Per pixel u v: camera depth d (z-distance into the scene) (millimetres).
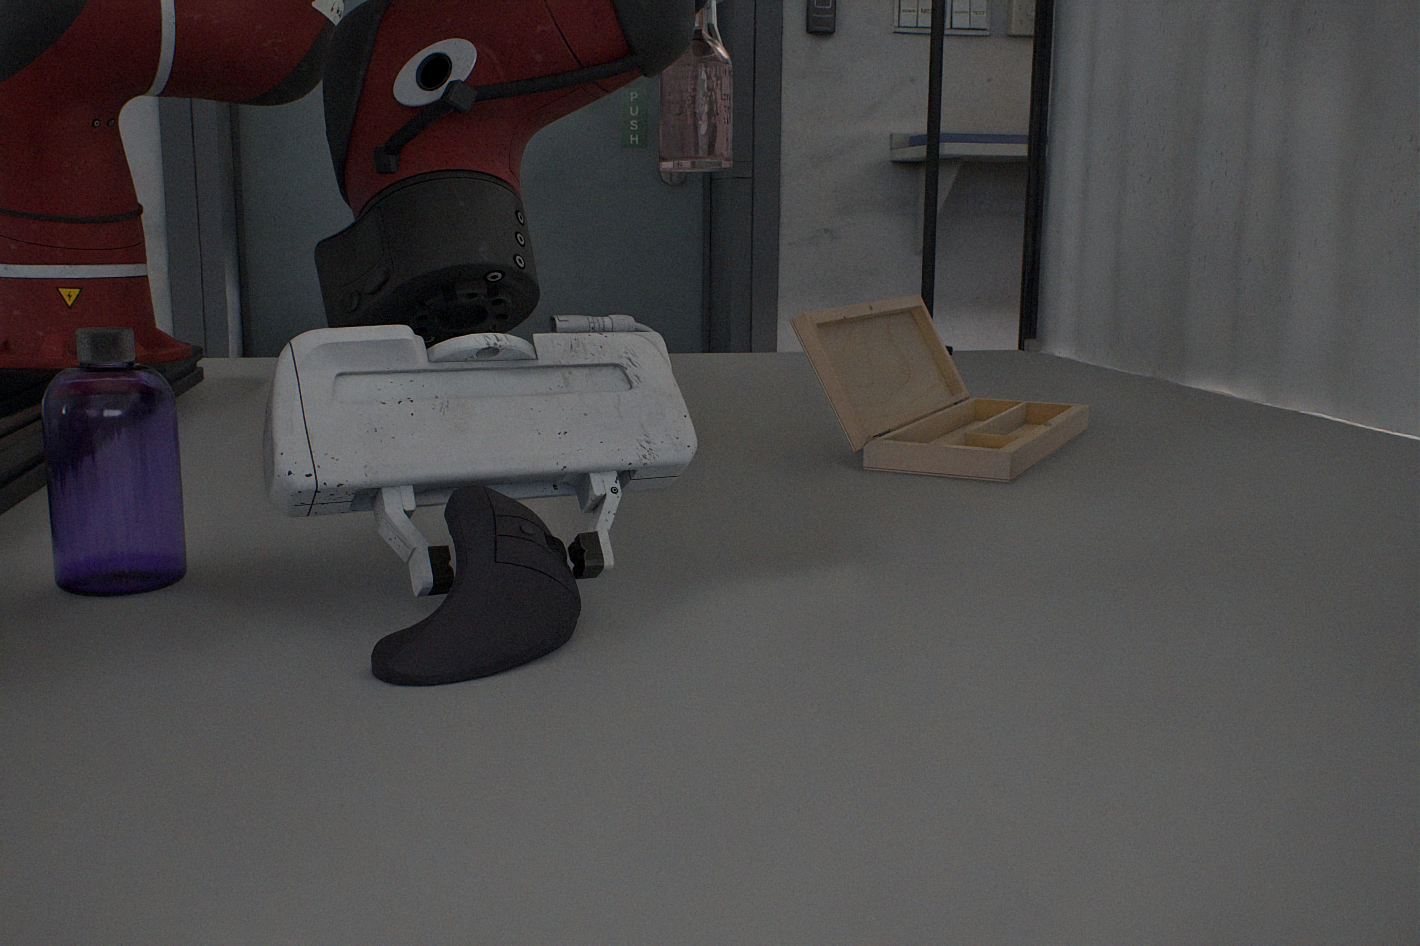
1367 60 1282
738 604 684
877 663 595
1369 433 1249
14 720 522
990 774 477
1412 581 738
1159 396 1499
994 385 1587
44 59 1214
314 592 700
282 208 2537
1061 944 366
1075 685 569
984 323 2649
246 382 1563
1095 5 1813
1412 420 1239
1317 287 1368
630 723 523
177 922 375
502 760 486
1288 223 1400
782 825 436
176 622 648
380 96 667
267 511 889
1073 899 391
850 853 417
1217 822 441
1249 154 1470
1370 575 750
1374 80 1271
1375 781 475
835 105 2516
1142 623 657
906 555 786
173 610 667
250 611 666
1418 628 653
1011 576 741
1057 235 1949
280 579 725
